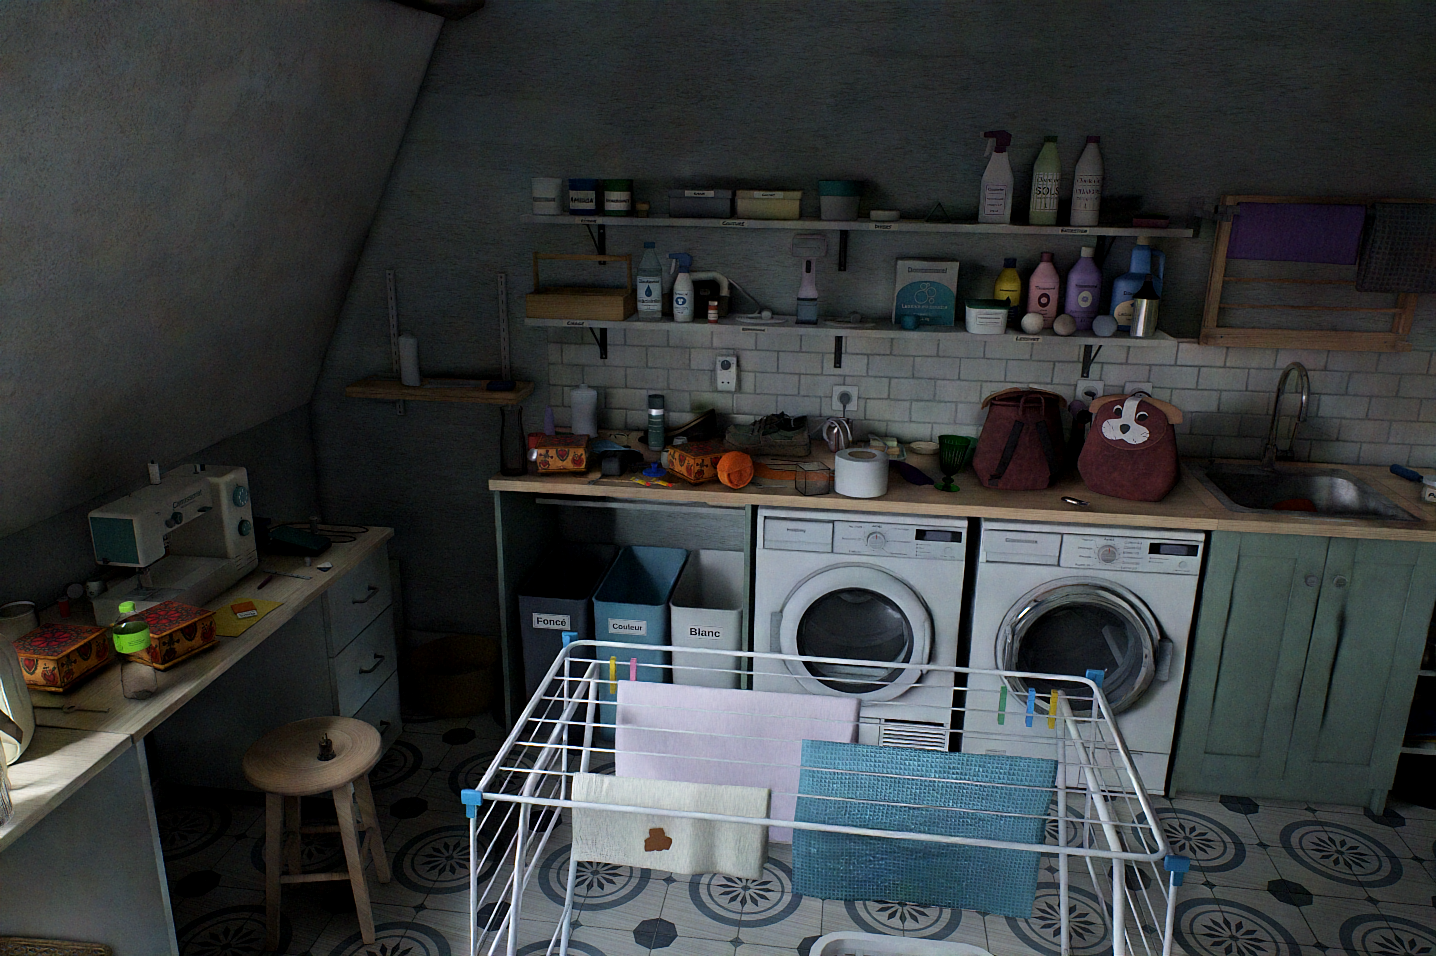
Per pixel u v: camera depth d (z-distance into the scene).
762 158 3.405
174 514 2.532
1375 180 3.181
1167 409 2.950
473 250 3.624
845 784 1.759
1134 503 3.018
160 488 2.587
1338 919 2.699
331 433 3.899
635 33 3.347
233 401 3.294
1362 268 3.005
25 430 2.386
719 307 3.439
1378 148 3.155
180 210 2.545
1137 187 3.278
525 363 3.717
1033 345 3.459
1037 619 3.036
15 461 2.406
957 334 3.239
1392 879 2.852
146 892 2.227
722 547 3.819
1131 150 3.249
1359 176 3.184
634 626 3.316
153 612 2.376
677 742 1.959
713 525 3.798
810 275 3.328
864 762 1.749
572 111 3.444
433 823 3.037
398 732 3.357
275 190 2.922
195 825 3.014
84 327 2.410
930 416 3.573
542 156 3.499
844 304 3.505
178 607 2.403
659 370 3.656
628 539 3.860
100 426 2.663
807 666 3.181
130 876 2.220
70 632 2.273
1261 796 3.203
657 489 3.095
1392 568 2.898
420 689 3.603
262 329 3.246
